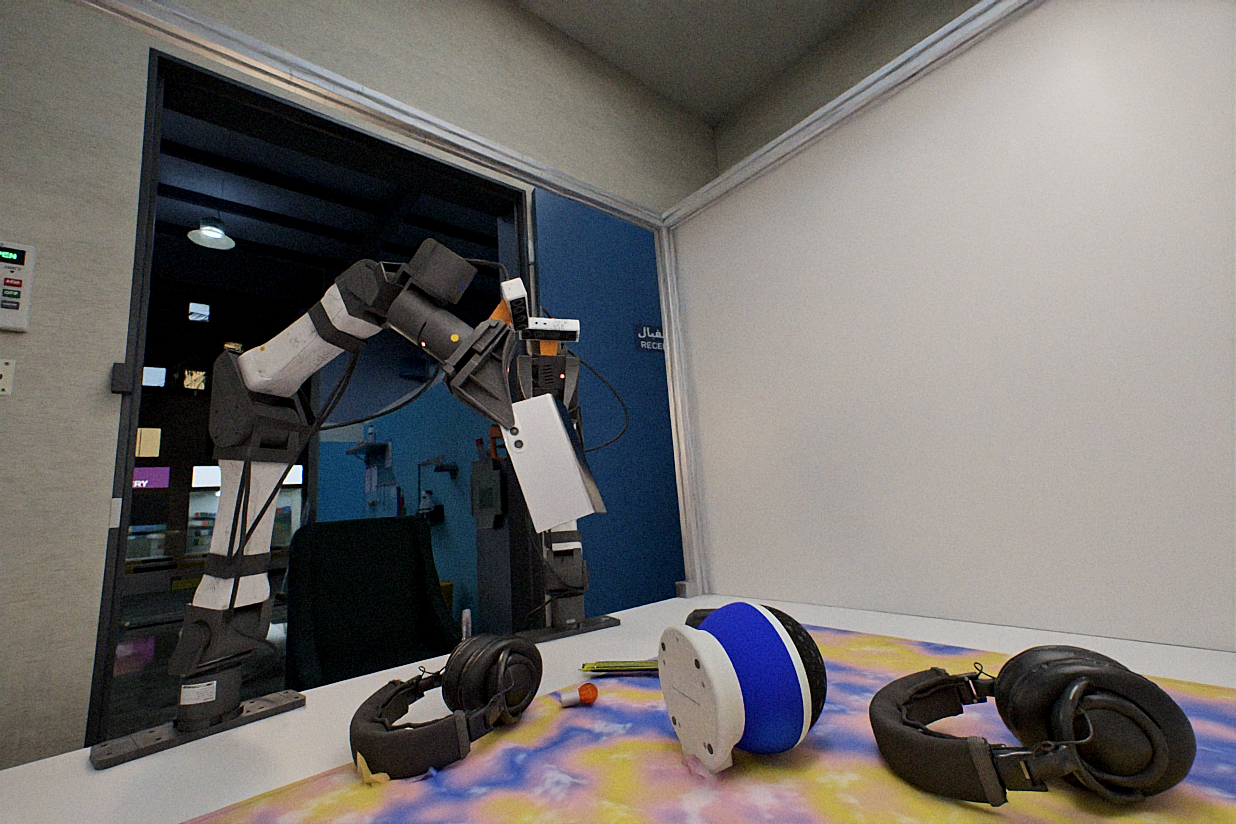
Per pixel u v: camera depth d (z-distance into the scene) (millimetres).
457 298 656
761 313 1247
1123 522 762
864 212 1073
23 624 999
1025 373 856
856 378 1064
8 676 978
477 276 8657
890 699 491
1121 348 774
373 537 2082
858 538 1043
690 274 1430
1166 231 748
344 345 694
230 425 672
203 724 641
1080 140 824
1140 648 715
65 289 1115
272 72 890
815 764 463
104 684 1081
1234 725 494
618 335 1935
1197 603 707
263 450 684
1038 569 830
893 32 2133
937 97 983
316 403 7822
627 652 850
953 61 966
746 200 1301
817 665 475
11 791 548
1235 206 703
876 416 1030
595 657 835
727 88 2585
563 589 1038
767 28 2276
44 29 1174
